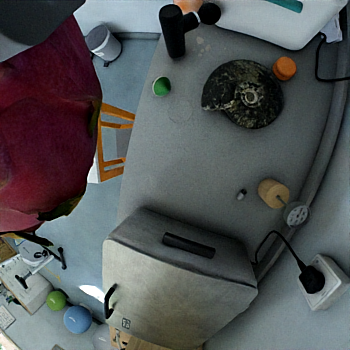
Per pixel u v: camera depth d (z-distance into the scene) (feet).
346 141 0.764
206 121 1.137
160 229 1.150
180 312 0.970
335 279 0.481
